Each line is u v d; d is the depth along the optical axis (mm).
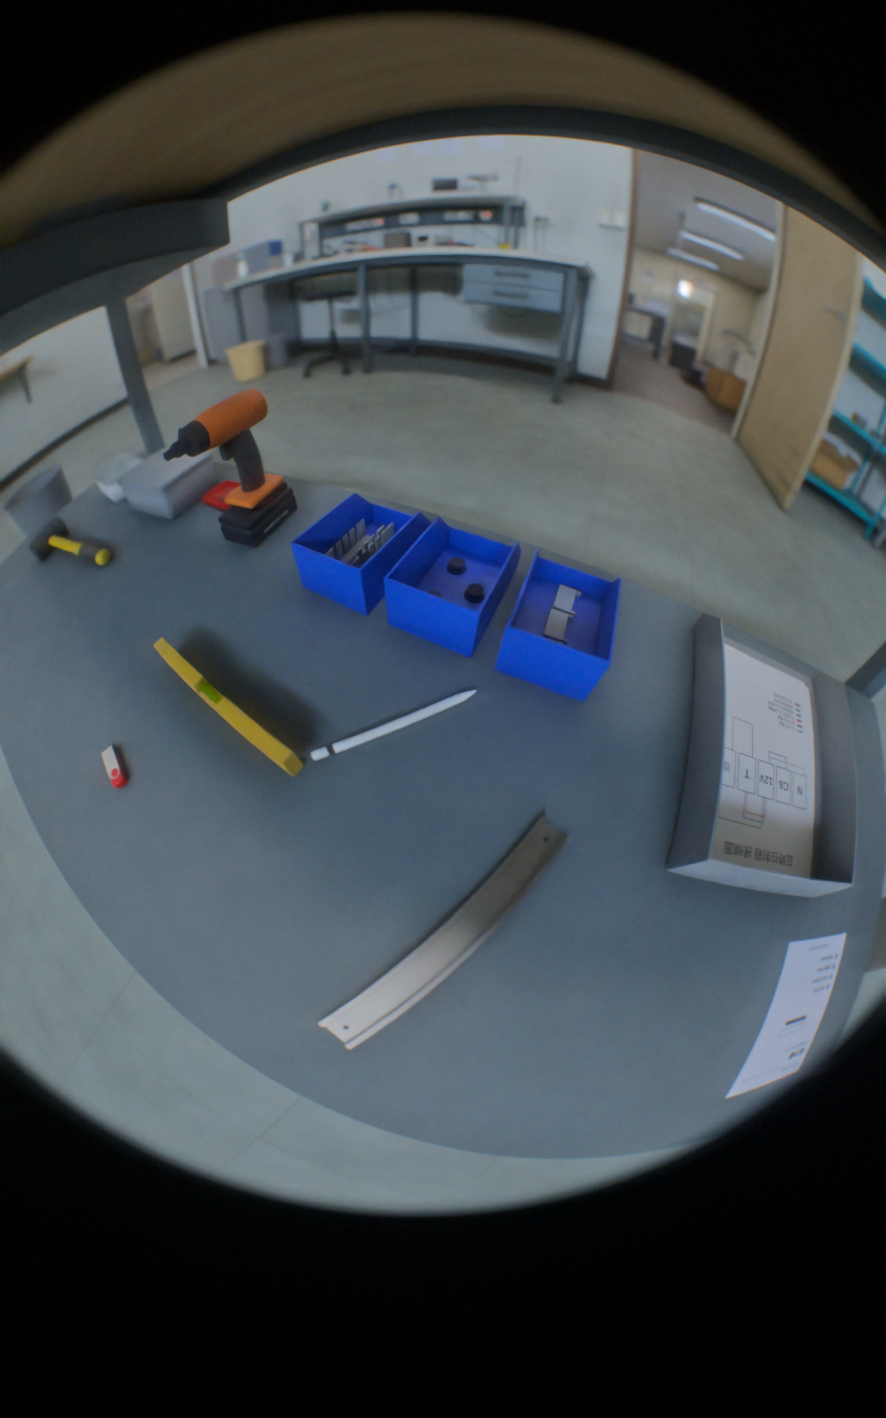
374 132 180
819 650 626
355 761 335
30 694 351
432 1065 141
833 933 114
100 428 1979
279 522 572
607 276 1412
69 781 284
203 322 2609
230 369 2602
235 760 329
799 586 791
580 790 310
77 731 328
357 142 196
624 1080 97
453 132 167
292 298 2264
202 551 544
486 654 416
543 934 224
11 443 1509
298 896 248
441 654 416
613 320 1610
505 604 465
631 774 315
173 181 192
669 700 367
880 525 997
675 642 421
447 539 519
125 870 235
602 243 1258
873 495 1122
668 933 202
